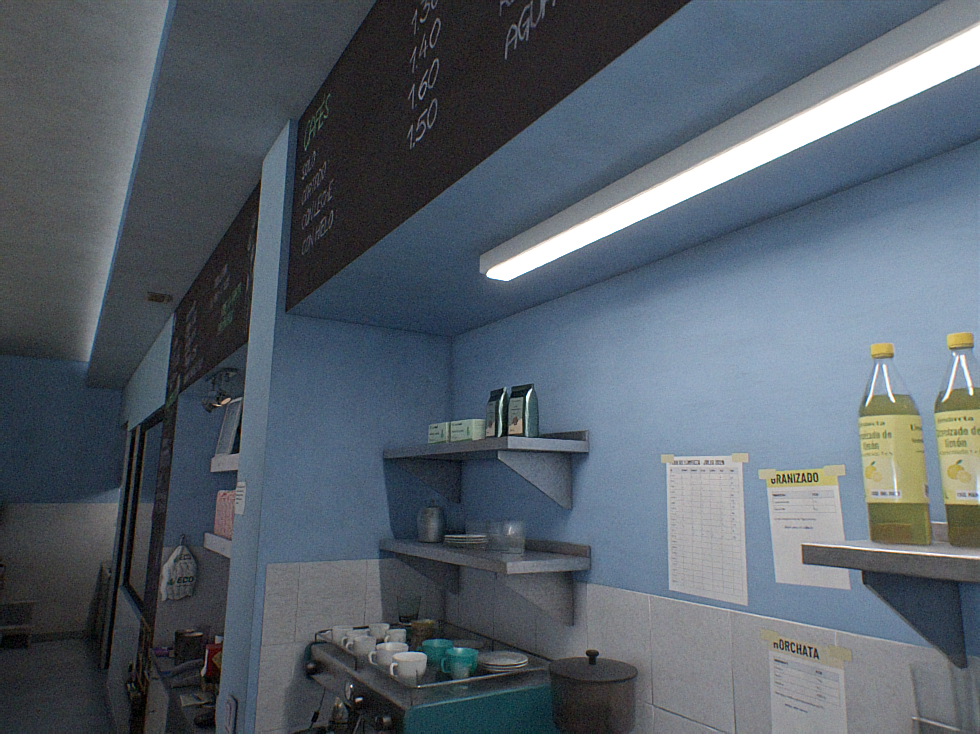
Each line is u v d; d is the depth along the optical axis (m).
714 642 1.416
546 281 1.864
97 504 8.769
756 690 1.321
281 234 2.286
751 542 1.371
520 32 1.126
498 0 1.205
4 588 8.150
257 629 2.060
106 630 7.151
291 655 2.096
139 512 6.026
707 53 0.889
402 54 1.581
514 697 1.603
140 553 5.589
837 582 1.213
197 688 3.227
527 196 1.327
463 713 1.530
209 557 4.251
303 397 2.240
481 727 1.548
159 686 3.668
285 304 2.254
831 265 1.289
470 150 1.234
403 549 2.120
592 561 1.767
